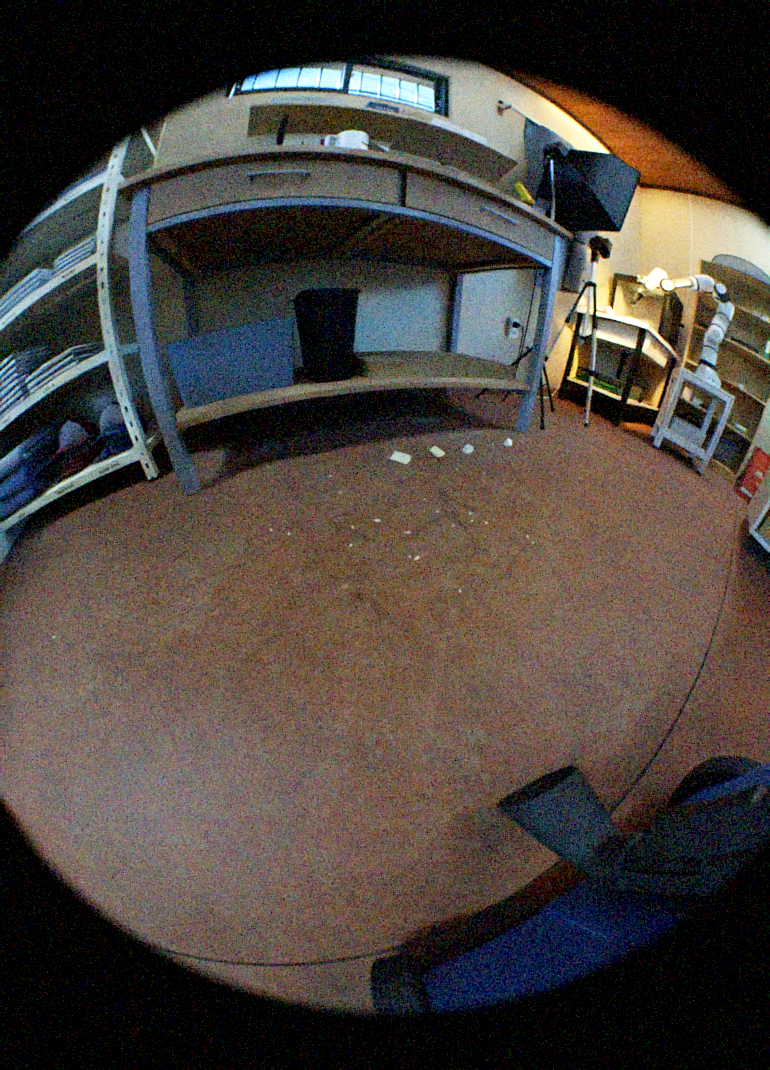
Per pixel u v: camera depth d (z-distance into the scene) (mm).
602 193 337
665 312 936
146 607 356
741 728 154
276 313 833
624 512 630
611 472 827
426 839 174
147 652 298
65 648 248
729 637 302
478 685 313
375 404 1201
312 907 98
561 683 306
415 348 1190
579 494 680
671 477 906
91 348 389
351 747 253
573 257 928
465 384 783
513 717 278
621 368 1825
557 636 363
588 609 397
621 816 149
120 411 577
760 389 671
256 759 227
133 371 670
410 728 273
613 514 618
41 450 425
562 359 1583
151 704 242
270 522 539
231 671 305
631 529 572
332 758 241
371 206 333
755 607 340
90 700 207
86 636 282
